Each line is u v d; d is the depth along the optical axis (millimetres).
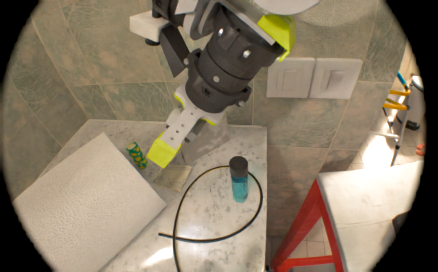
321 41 308
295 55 336
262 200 324
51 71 458
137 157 389
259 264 254
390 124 1197
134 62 417
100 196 250
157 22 178
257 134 449
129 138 500
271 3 105
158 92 464
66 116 516
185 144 377
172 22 174
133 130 523
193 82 182
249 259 261
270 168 585
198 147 400
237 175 267
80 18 362
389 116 1605
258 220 303
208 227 305
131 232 275
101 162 278
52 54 443
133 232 275
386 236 215
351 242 224
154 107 503
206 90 183
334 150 477
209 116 205
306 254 945
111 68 440
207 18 150
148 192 280
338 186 288
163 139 163
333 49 312
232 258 266
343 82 337
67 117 519
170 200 351
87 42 401
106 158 282
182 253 279
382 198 258
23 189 387
